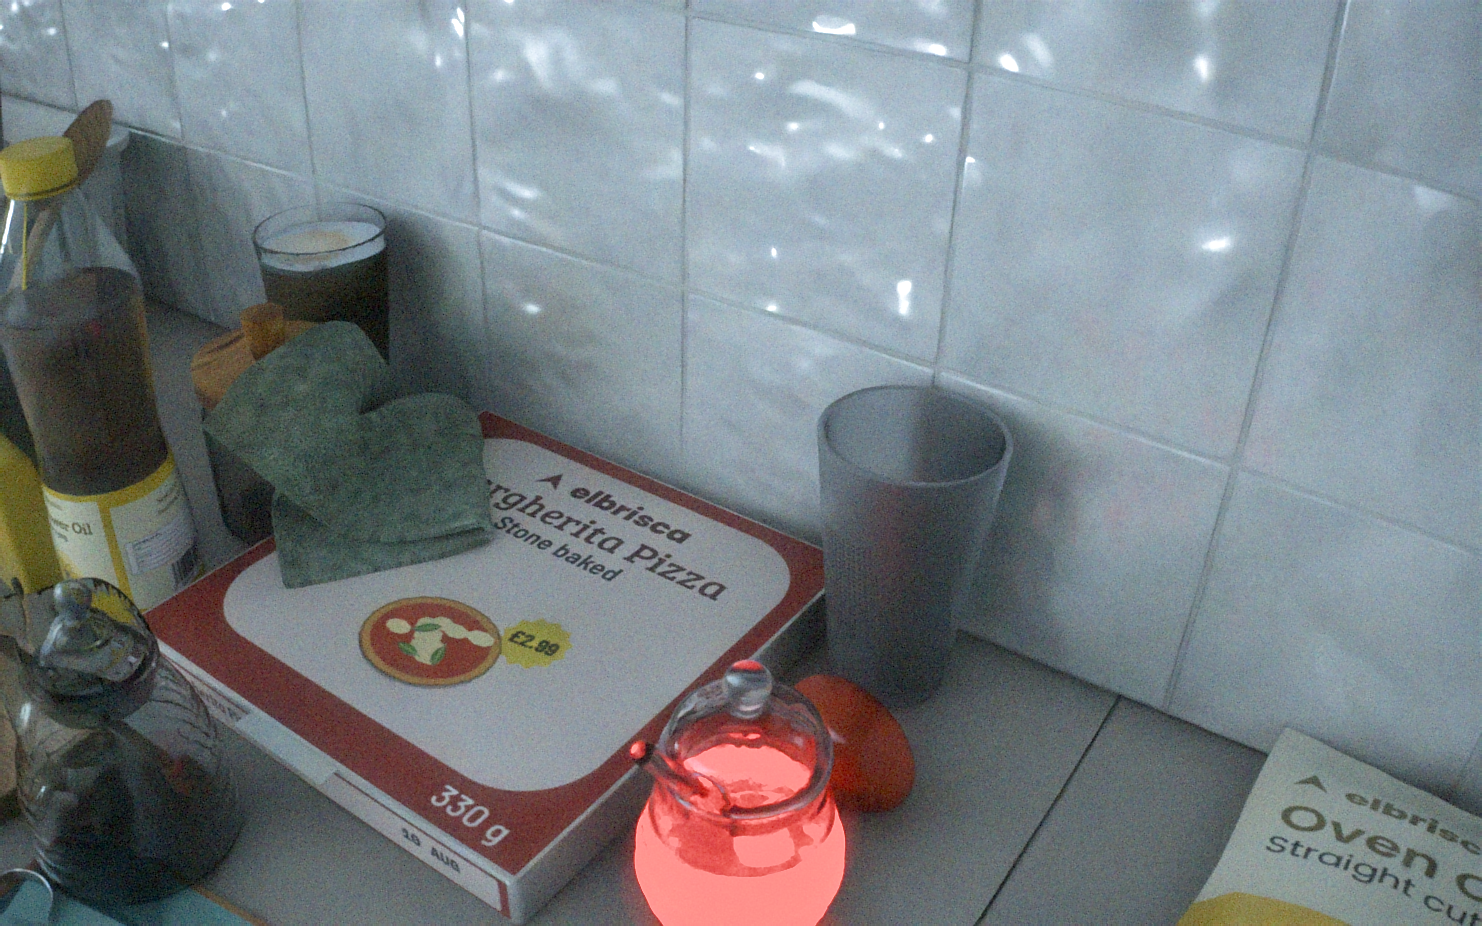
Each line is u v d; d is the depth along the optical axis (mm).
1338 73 462
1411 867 491
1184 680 631
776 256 656
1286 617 582
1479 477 499
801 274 652
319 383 690
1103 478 607
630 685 613
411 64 737
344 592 664
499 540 707
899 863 567
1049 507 631
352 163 806
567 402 793
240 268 930
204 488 798
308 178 840
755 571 690
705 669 624
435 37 717
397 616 650
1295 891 487
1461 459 501
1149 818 590
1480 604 522
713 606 665
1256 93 484
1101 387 586
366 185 808
